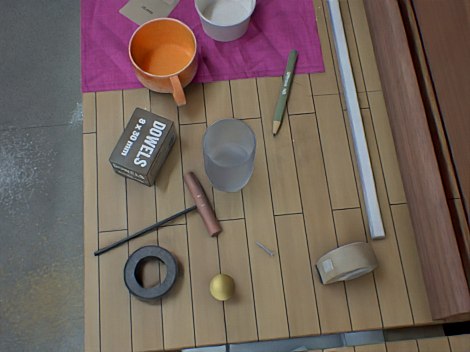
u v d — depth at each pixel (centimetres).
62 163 179.0
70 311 162.9
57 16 198.4
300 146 82.4
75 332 160.9
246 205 79.4
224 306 74.5
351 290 75.1
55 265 167.6
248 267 76.3
